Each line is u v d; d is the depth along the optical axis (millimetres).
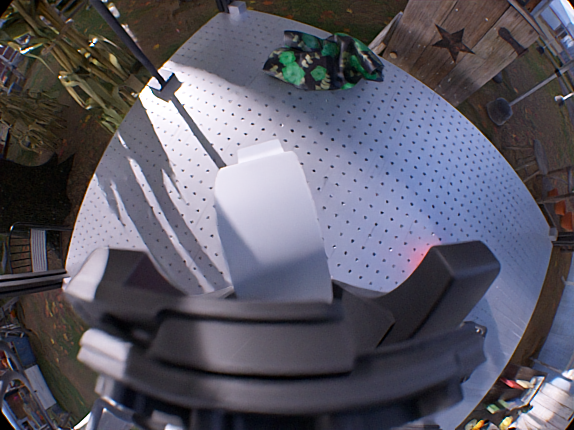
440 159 423
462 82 645
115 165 429
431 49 606
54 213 1200
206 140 429
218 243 414
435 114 431
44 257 861
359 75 425
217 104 435
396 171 421
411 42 638
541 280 391
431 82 777
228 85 439
